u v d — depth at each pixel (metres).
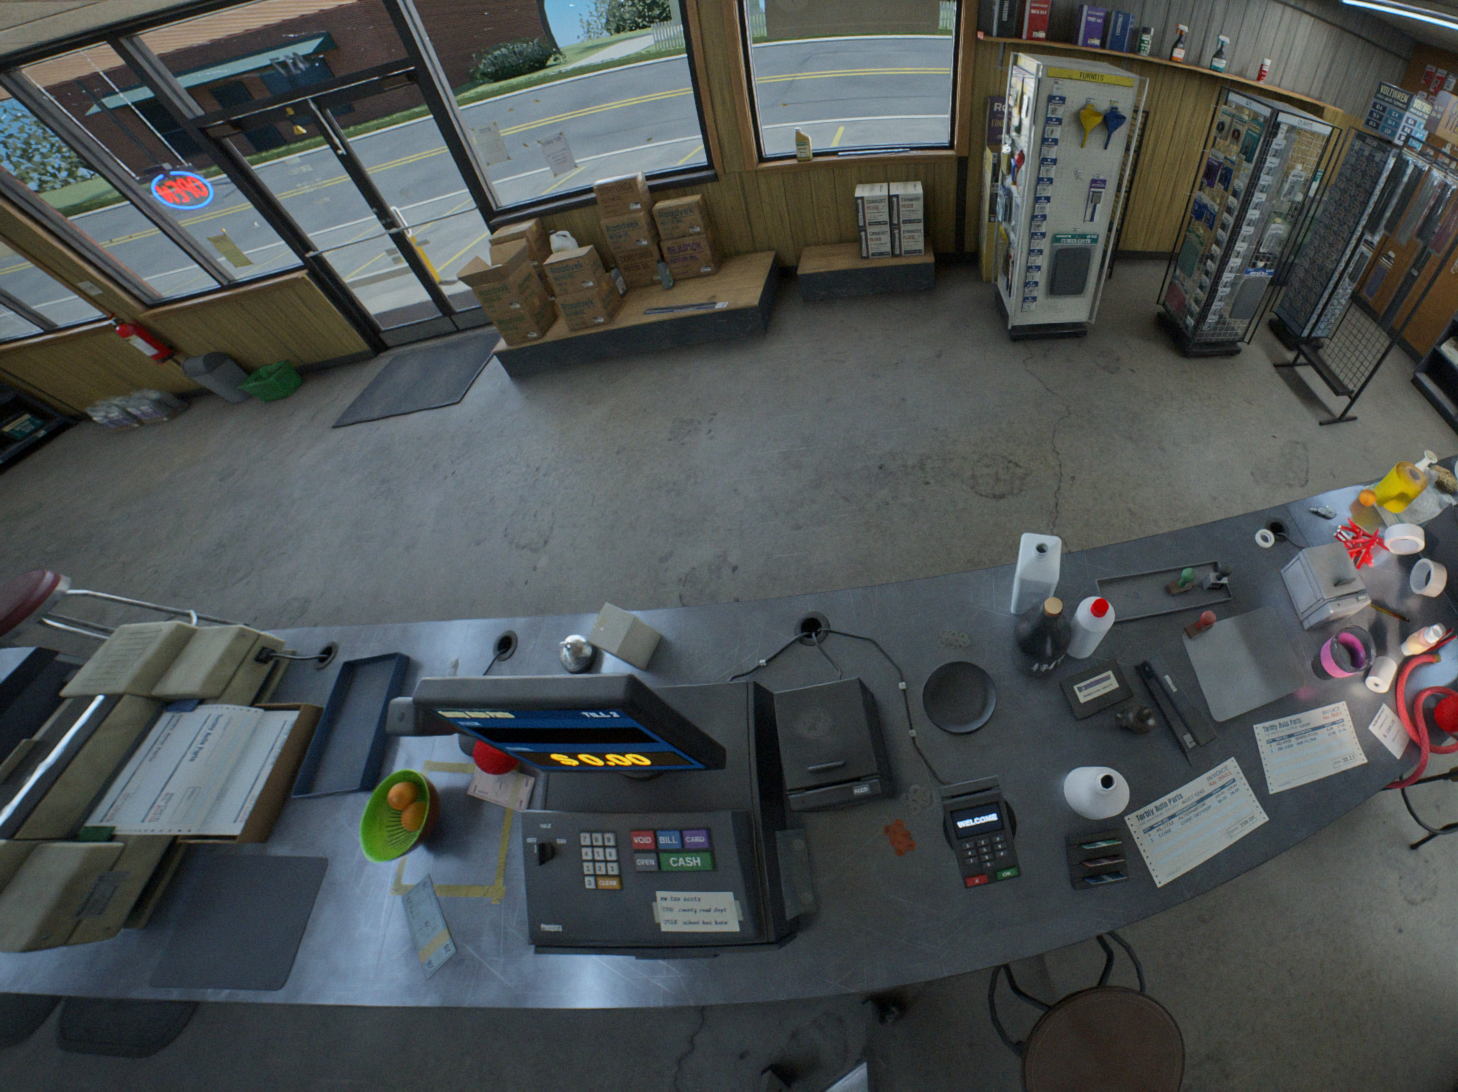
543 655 0.656
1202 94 3.150
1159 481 2.510
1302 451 2.817
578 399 2.299
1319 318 3.099
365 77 1.161
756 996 0.402
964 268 3.717
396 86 1.298
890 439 2.461
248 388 1.485
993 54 2.636
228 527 1.035
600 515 1.854
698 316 2.631
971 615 0.917
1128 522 2.313
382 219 1.695
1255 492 2.543
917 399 2.680
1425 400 3.472
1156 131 3.325
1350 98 3.340
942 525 2.168
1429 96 3.030
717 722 0.601
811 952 0.469
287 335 1.652
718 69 2.159
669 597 1.690
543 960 0.334
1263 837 0.669
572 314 2.287
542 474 1.914
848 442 2.409
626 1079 0.561
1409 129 2.254
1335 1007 0.932
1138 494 2.435
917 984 0.965
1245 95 2.190
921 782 0.692
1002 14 2.297
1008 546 2.143
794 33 2.216
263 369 1.594
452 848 0.378
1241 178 2.388
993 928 0.543
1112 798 0.598
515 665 0.622
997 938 0.533
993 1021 0.802
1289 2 2.641
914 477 2.323
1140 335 3.388
